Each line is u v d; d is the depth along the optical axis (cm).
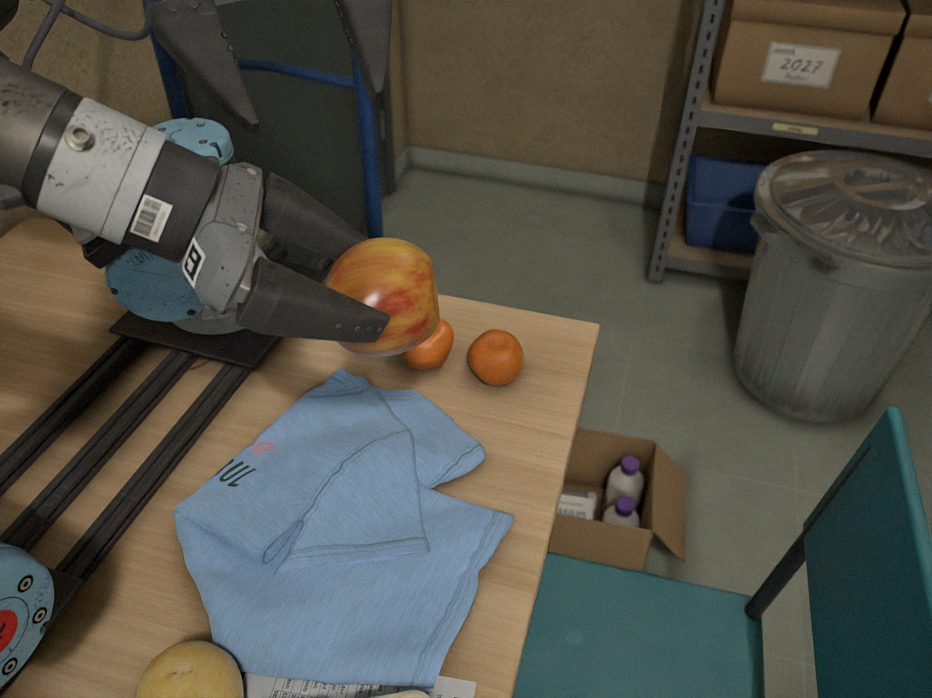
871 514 69.9
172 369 82.5
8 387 83.0
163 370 82.8
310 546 64.9
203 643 57.1
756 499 165.0
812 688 135.1
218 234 38.2
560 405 82.4
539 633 93.5
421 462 73.0
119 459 75.9
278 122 173.9
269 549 66.4
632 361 196.3
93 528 67.6
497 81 239.4
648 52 221.4
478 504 72.7
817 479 169.3
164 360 83.5
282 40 168.5
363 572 64.1
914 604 59.2
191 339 85.2
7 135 35.7
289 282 39.1
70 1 109.1
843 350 164.2
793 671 137.3
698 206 206.3
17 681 59.6
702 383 190.9
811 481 168.8
